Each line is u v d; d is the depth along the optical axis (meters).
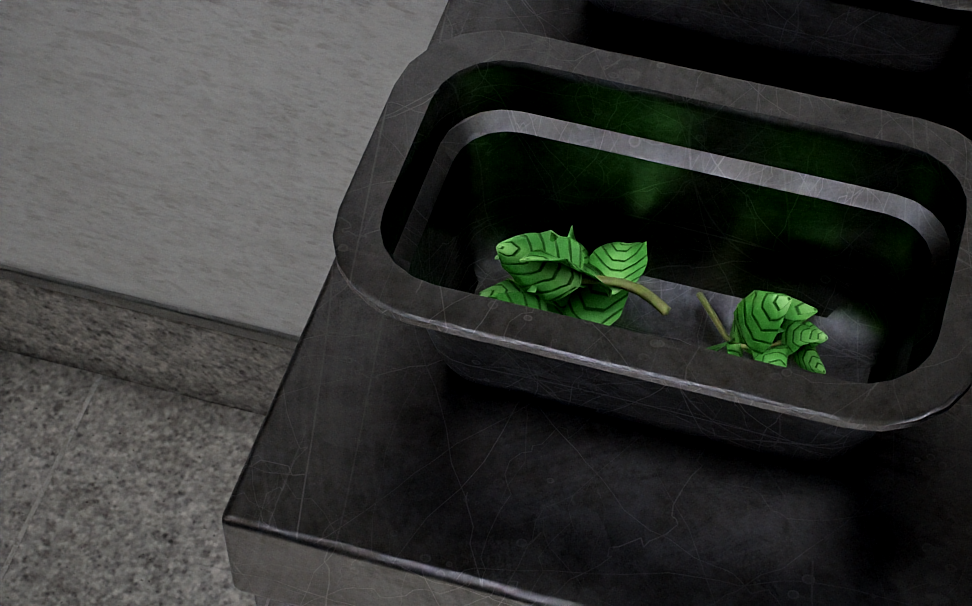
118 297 1.727
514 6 0.776
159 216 1.640
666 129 0.673
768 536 0.650
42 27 1.516
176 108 1.541
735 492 0.659
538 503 0.658
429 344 0.692
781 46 0.751
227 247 1.645
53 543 1.728
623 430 0.672
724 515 0.655
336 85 1.475
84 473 1.766
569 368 0.646
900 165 0.656
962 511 0.655
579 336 0.612
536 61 0.672
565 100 0.677
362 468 0.665
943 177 0.648
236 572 0.676
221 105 1.524
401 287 0.622
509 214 0.706
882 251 0.675
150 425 1.792
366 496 0.659
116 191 1.632
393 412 0.677
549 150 0.687
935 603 0.637
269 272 1.653
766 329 0.663
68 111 1.578
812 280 0.690
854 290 0.688
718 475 0.663
